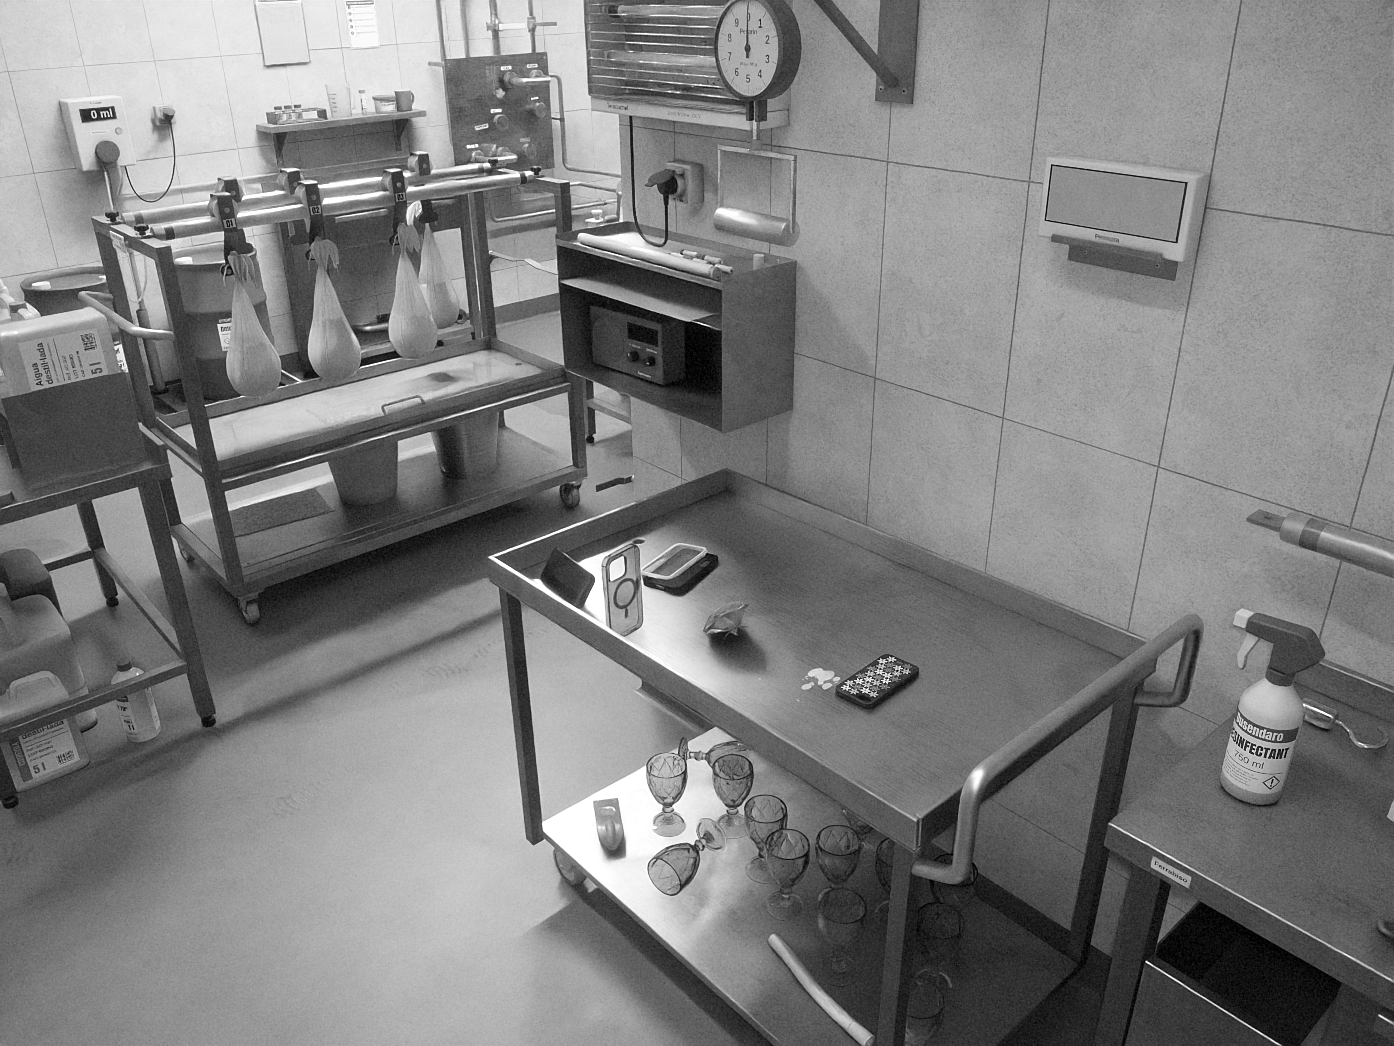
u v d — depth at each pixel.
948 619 1.976
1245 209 1.531
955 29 1.783
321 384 3.955
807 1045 1.943
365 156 5.547
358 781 2.829
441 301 3.954
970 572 2.039
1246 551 1.684
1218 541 1.713
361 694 3.170
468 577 3.771
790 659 1.875
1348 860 1.338
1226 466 1.667
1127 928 1.475
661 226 2.483
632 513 2.339
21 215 4.646
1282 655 1.358
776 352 2.251
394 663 3.310
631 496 4.326
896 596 2.055
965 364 1.973
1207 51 1.504
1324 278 1.481
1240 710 1.408
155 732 2.997
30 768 2.791
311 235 3.369
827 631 1.952
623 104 2.291
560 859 2.502
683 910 2.229
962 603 2.025
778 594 2.075
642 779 2.591
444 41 5.618
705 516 2.387
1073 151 1.696
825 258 2.146
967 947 2.132
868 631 1.948
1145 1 1.545
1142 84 1.585
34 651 2.864
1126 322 1.718
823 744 1.663
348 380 4.019
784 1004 2.022
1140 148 1.616
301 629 3.488
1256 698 1.387
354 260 5.690
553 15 5.970
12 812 2.735
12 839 2.649
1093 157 1.675
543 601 2.018
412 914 2.427
